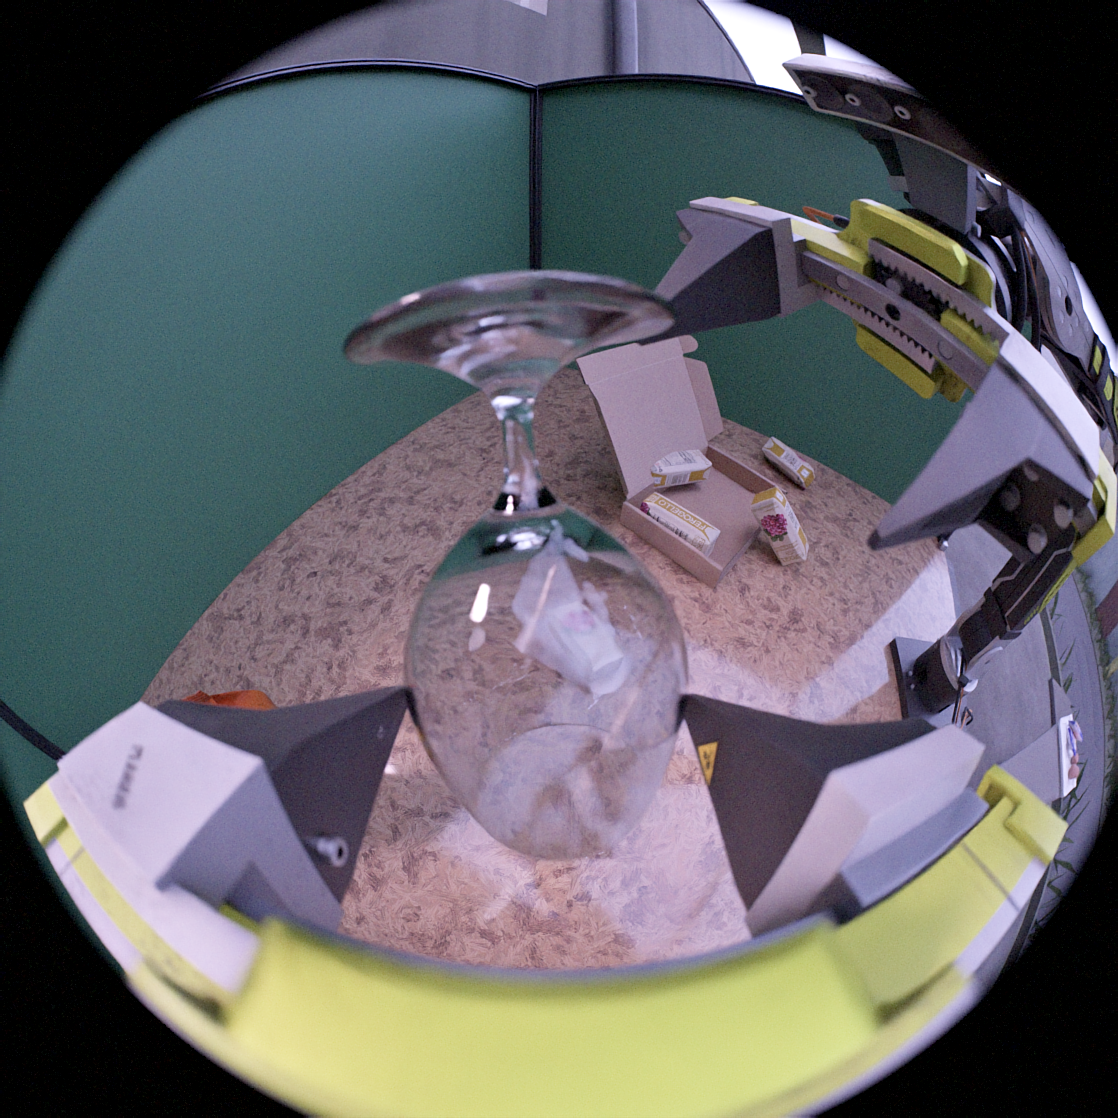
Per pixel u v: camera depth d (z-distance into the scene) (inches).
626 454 18.81
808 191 10.92
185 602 14.66
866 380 18.67
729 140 10.52
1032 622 51.77
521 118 13.23
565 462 23.73
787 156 9.38
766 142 9.22
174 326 7.68
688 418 21.41
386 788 11.97
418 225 16.01
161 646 13.33
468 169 14.95
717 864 10.25
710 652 15.79
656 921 9.02
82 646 7.24
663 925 8.88
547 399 29.19
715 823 11.30
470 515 20.74
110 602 9.28
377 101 5.80
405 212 14.56
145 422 8.78
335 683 14.49
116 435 7.31
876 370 17.60
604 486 22.33
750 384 25.11
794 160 9.36
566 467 23.41
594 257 23.80
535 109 12.61
